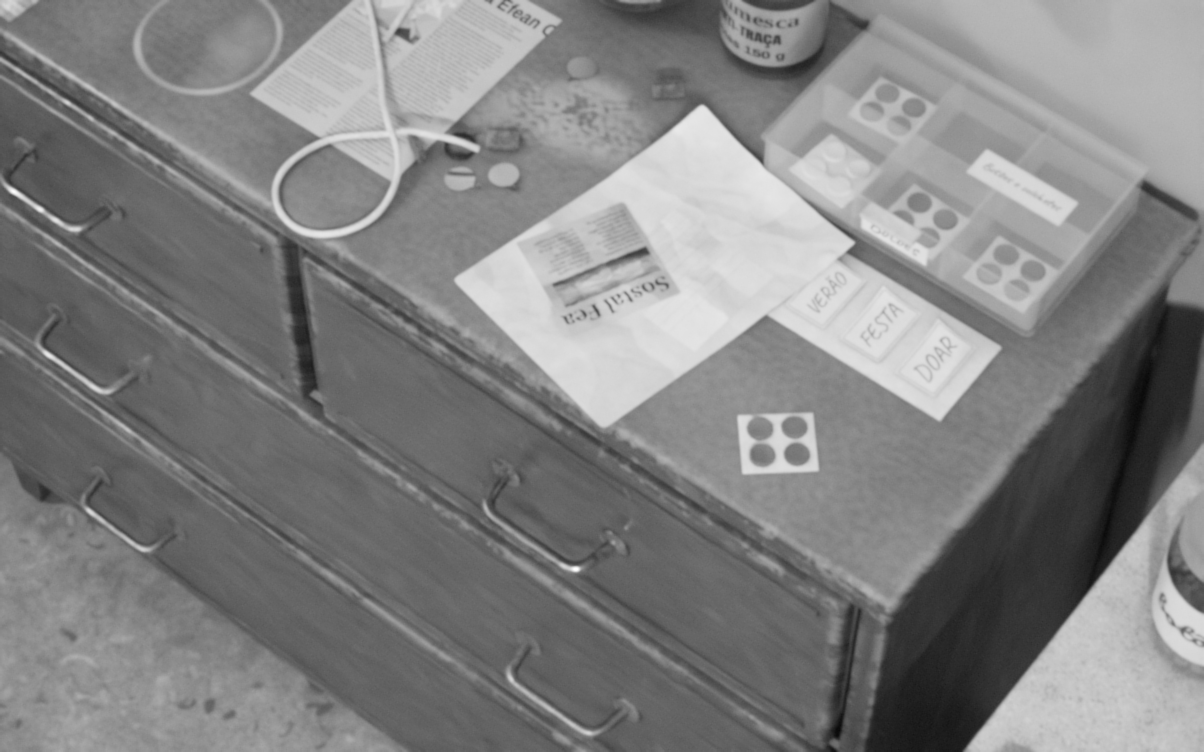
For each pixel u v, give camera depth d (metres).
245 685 2.524
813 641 1.749
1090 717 1.646
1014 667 2.117
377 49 1.886
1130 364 1.891
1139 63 1.770
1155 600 1.652
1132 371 1.908
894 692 1.822
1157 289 1.783
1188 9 1.705
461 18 1.907
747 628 1.796
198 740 2.492
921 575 1.661
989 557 1.841
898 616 1.718
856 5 1.923
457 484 1.934
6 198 2.144
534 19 1.906
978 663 1.996
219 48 1.895
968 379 1.734
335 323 1.884
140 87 1.876
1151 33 1.743
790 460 1.699
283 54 1.891
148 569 2.594
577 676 2.027
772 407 1.726
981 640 1.962
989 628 1.963
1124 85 1.795
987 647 1.992
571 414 1.737
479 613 2.065
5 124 2.022
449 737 2.286
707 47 1.892
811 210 1.803
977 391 1.732
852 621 1.730
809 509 1.684
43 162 2.023
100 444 2.353
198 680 2.527
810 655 1.765
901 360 1.743
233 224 1.883
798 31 1.839
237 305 1.969
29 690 2.520
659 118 1.857
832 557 1.664
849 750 1.855
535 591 1.967
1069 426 1.833
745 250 1.793
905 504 1.685
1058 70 1.829
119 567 2.595
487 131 1.851
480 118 1.858
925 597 1.751
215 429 2.157
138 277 2.049
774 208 1.809
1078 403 1.820
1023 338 1.754
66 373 2.175
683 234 1.800
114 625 2.559
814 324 1.758
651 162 1.832
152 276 2.034
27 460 2.512
